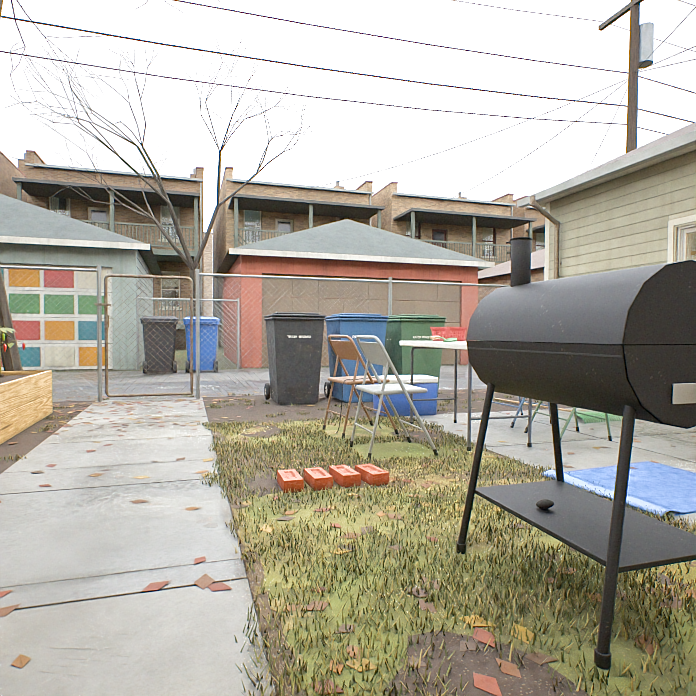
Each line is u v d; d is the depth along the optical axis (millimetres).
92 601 1547
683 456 3431
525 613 1484
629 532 1494
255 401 6068
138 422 4582
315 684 1185
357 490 2601
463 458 3344
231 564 1798
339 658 1268
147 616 1467
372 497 2541
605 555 1338
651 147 6082
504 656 1293
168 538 2021
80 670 1232
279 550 1879
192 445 3679
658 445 3767
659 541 1430
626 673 1234
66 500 2468
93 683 1187
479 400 6275
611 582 1262
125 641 1348
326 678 1203
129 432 4140
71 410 5299
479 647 1329
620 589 1639
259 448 3554
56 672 1224
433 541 2007
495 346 1737
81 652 1301
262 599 1570
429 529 2132
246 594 1593
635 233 6271
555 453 2003
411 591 1583
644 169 6150
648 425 4593
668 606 1534
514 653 1305
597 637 1379
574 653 1309
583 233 7092
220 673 1224
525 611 1484
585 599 1559
